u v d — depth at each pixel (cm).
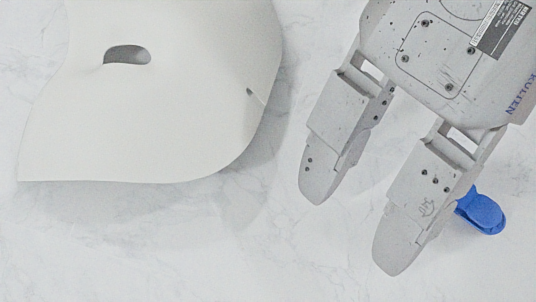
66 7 43.4
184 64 40.3
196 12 41.2
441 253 42.3
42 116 41.5
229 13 42.0
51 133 40.5
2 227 43.5
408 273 42.1
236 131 40.7
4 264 43.1
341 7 45.2
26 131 43.0
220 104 40.6
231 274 42.5
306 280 42.3
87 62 42.8
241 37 41.6
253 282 42.4
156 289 42.5
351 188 43.2
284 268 42.4
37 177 41.0
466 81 30.5
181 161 39.7
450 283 42.0
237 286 42.3
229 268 42.6
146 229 43.1
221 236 42.9
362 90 35.3
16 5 46.0
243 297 42.2
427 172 33.0
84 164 39.2
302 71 44.6
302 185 40.0
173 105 39.8
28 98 44.9
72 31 43.4
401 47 32.3
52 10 45.9
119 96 39.4
